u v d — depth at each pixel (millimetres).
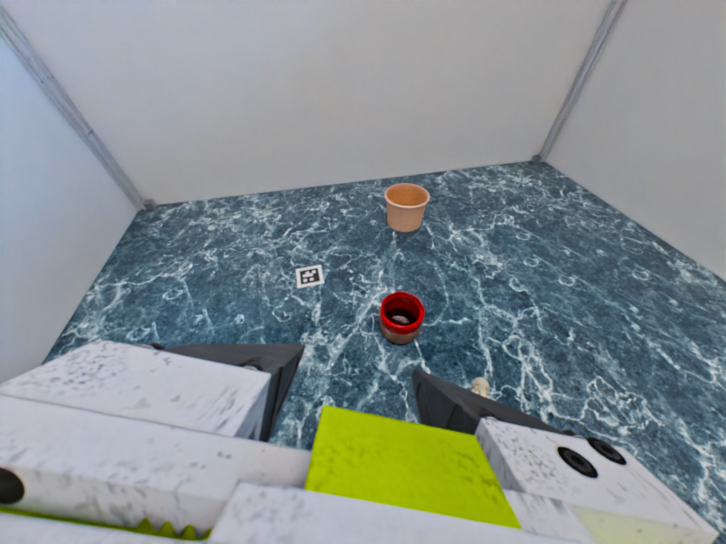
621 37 586
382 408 349
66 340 419
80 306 463
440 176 769
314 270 518
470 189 720
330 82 568
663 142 546
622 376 376
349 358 396
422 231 599
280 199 691
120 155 581
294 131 622
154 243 575
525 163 821
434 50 568
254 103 566
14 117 415
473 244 568
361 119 635
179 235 593
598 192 686
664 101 535
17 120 419
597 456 67
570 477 58
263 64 523
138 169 608
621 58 592
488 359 394
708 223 503
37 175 434
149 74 498
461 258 539
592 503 53
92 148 545
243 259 540
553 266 522
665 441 323
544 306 458
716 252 499
